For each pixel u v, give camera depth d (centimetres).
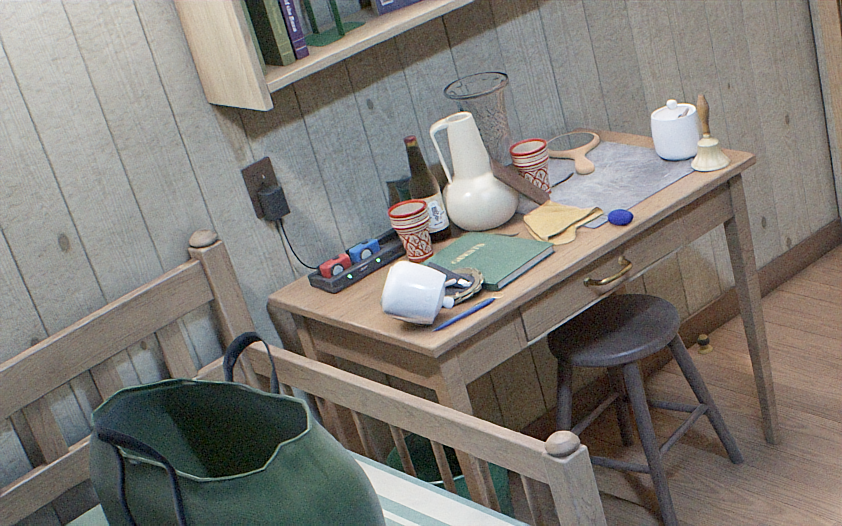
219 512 223.1
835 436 354.7
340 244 311.1
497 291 279.4
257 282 298.9
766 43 389.8
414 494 259.8
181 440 265.7
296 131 294.3
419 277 266.1
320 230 306.3
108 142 265.0
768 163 405.3
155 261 280.1
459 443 253.8
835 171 426.6
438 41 312.9
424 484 262.2
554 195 313.2
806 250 427.8
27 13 245.4
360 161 308.2
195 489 224.5
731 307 410.7
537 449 237.9
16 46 245.9
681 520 337.8
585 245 289.6
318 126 297.8
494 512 250.8
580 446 234.3
